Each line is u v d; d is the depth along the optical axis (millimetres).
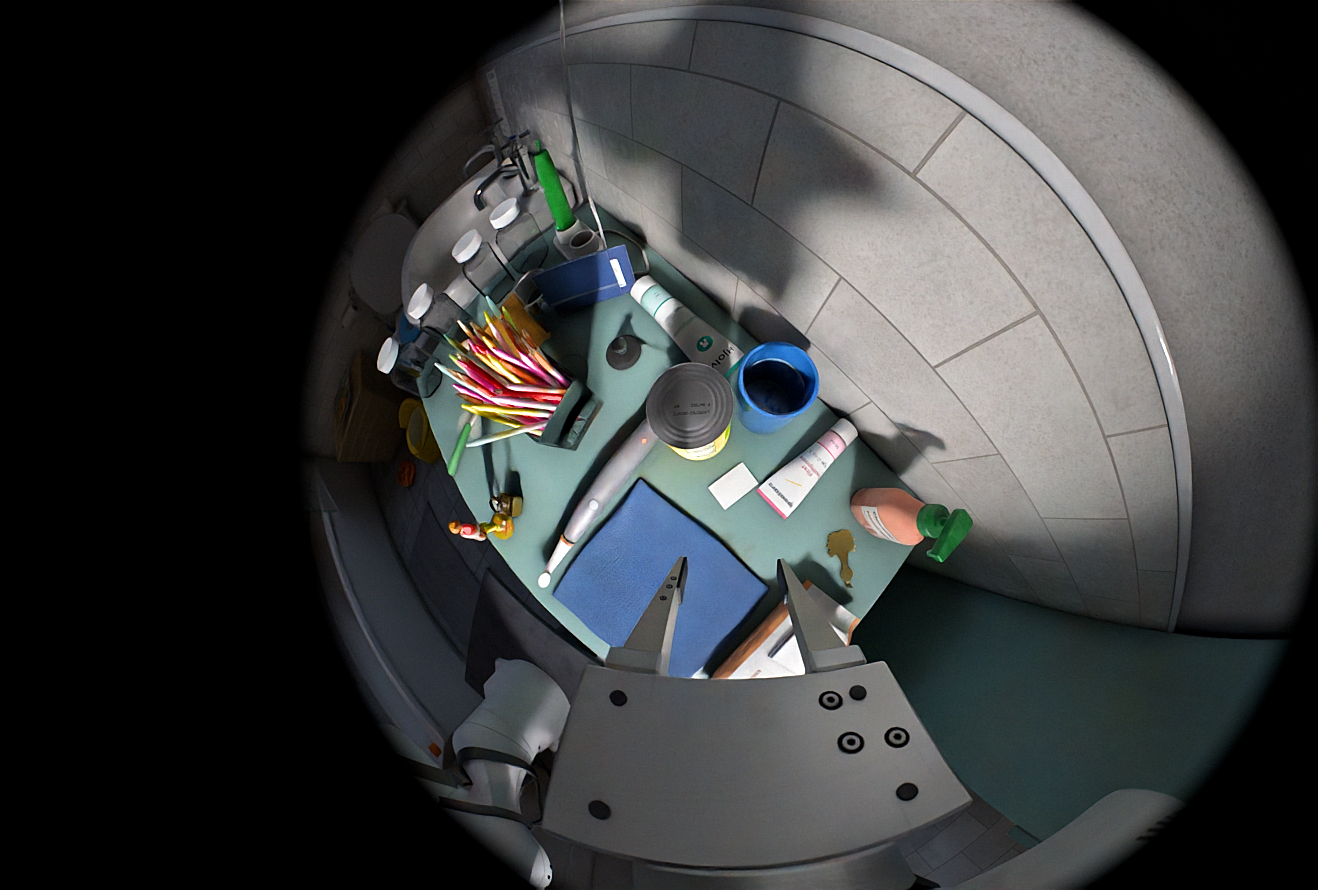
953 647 476
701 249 272
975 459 259
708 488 318
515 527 231
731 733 58
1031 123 51
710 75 79
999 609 460
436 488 601
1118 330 88
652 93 97
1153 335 69
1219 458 64
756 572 324
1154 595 151
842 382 318
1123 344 90
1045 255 94
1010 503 266
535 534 241
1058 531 234
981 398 200
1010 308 132
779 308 281
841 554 354
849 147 107
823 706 73
